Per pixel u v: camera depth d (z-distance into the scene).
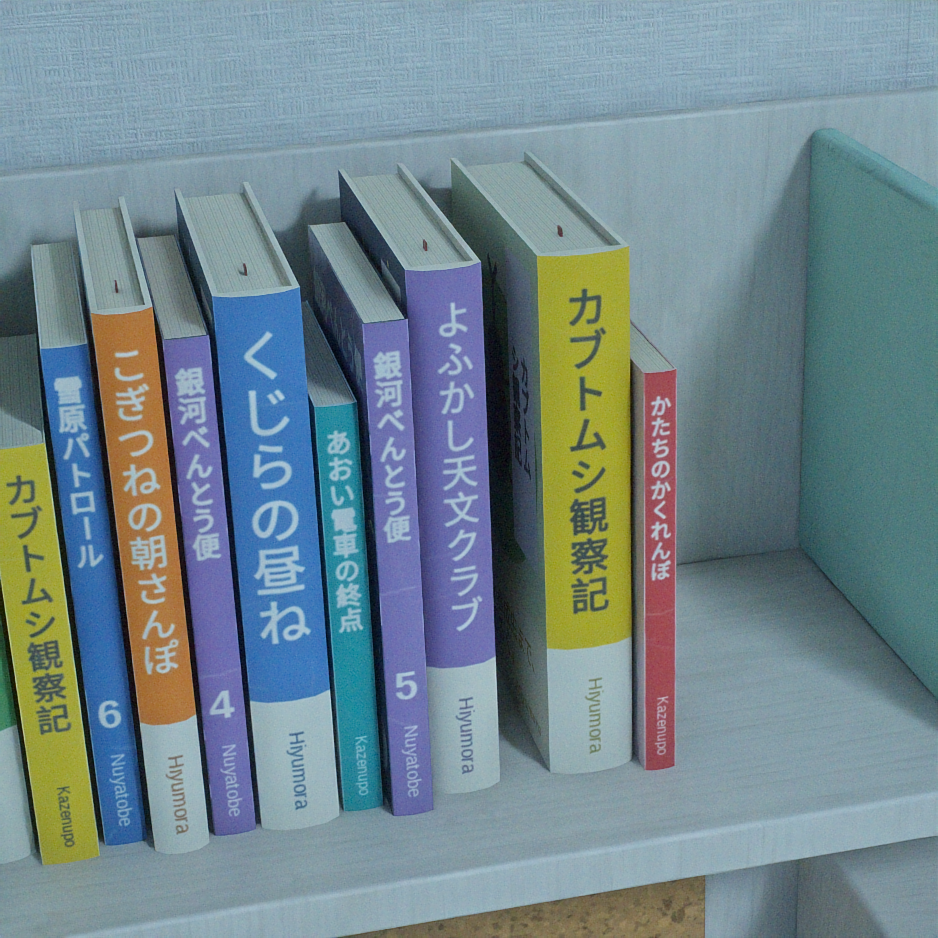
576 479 0.651
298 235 0.750
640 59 0.777
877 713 0.725
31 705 0.632
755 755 0.702
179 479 0.616
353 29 0.747
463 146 0.751
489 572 0.659
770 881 0.920
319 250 0.681
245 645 0.643
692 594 0.816
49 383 0.599
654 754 0.693
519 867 0.648
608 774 0.694
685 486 0.829
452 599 0.657
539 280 0.624
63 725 0.637
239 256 0.642
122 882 0.645
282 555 0.630
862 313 0.751
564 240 0.645
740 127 0.774
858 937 0.851
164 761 0.645
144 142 0.746
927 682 0.734
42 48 0.724
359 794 0.676
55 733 0.637
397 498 0.628
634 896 0.900
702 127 0.770
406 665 0.652
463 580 0.655
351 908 0.639
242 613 0.639
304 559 0.633
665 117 0.766
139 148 0.746
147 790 0.666
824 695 0.738
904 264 0.708
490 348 0.706
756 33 0.784
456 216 0.736
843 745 0.706
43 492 0.606
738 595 0.814
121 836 0.664
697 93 0.788
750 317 0.806
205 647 0.639
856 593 0.791
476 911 0.651
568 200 0.686
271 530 0.626
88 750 0.701
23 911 0.633
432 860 0.650
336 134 0.761
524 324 0.650
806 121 0.779
